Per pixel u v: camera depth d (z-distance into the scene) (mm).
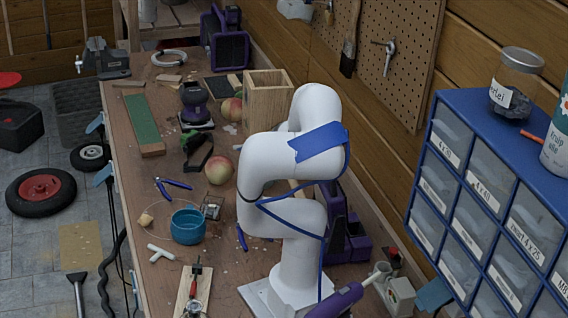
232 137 1872
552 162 687
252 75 1798
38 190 3019
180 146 1828
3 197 3089
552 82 795
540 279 679
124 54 2189
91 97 3720
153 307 1328
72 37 3928
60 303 2525
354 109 1517
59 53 3978
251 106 1738
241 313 1319
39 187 3051
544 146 700
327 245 1371
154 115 1973
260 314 1300
